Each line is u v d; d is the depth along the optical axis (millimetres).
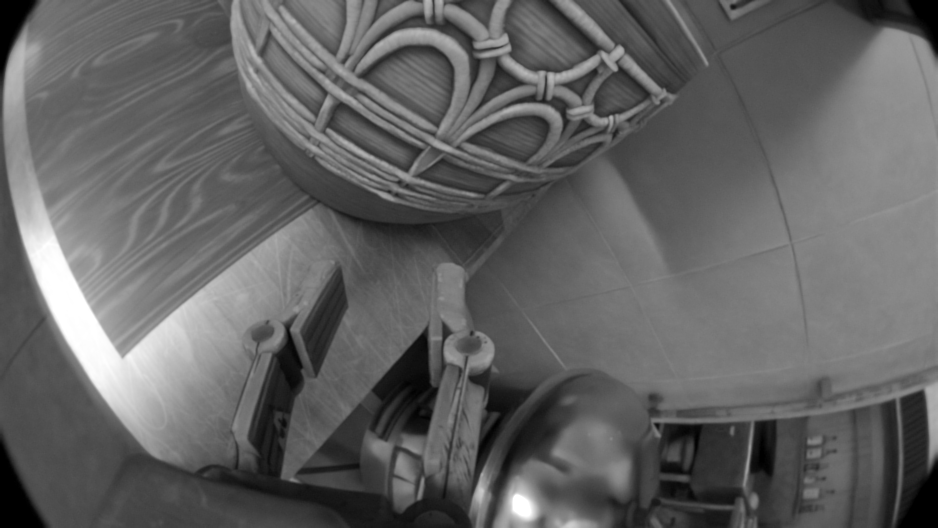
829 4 162
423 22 106
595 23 102
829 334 369
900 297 245
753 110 306
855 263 294
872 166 222
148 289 178
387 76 128
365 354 278
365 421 1021
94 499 377
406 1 100
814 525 937
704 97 337
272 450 70
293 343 102
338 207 265
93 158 156
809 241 336
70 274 135
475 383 91
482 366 89
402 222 284
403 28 109
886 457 773
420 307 325
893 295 255
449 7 99
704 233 444
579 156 201
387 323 299
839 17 162
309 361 101
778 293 408
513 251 711
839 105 223
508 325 889
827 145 260
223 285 218
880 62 149
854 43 166
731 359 533
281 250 255
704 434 1585
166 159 203
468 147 162
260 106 168
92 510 352
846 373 367
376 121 148
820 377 412
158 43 200
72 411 435
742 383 544
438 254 355
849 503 821
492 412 404
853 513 720
